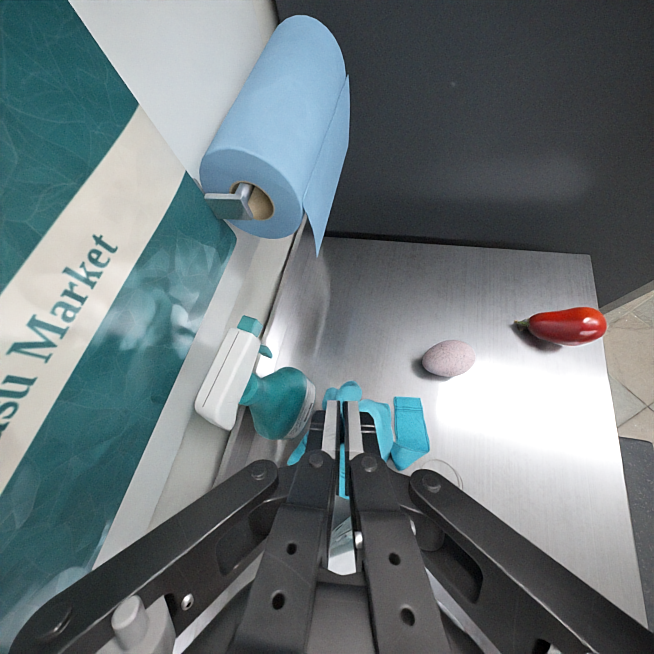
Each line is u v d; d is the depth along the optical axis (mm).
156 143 156
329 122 252
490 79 331
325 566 69
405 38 315
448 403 406
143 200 151
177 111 205
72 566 152
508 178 438
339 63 261
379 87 365
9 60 93
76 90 113
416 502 74
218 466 385
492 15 283
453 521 65
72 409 134
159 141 158
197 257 203
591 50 290
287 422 329
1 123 94
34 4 98
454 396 409
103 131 126
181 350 207
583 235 503
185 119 213
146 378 177
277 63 218
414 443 391
